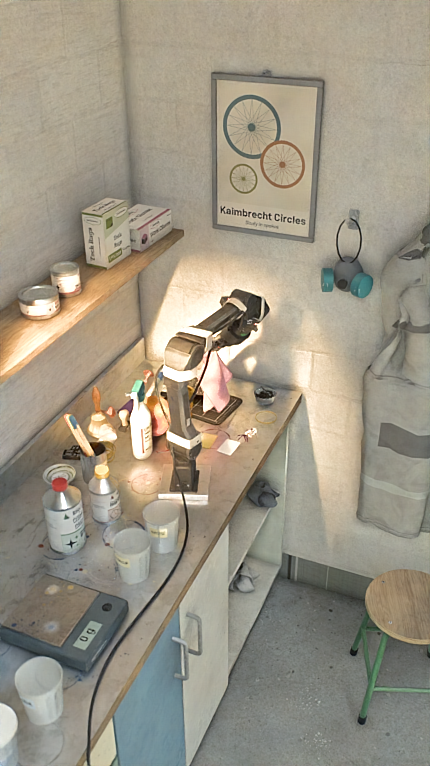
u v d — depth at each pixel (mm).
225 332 2247
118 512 2078
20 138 1923
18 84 1873
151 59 2260
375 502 2660
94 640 1699
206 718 2387
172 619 1896
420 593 2500
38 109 1966
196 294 2610
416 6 1927
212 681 2362
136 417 2237
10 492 2172
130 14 2218
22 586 1889
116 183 2402
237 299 2118
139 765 1892
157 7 2178
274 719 2591
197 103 2273
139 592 1871
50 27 1942
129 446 2367
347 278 2284
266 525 2943
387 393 2397
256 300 2170
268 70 2139
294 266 2416
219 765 2454
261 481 2788
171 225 2438
